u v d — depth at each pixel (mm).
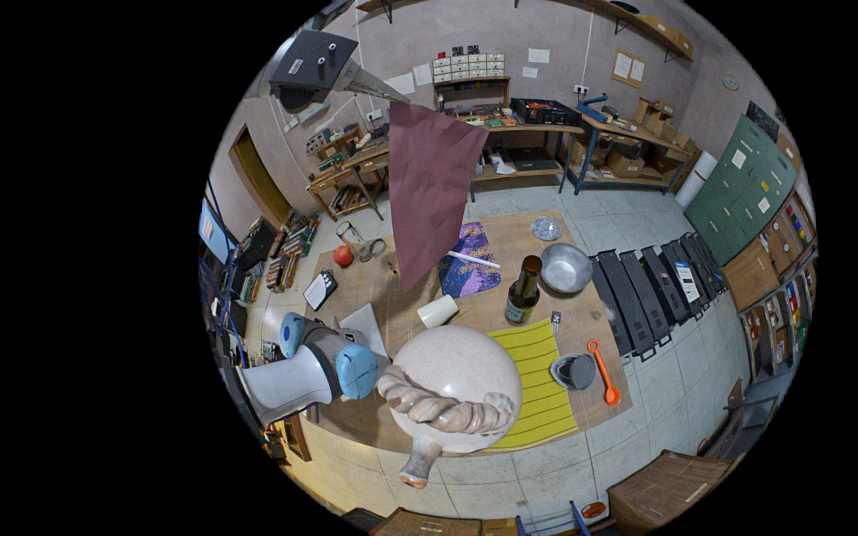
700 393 726
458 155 292
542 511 373
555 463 651
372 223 1680
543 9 579
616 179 1869
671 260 927
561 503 412
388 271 454
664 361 979
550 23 735
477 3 486
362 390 170
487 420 129
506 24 749
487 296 428
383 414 254
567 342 371
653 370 955
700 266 906
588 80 1327
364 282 431
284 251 1186
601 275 865
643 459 531
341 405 235
